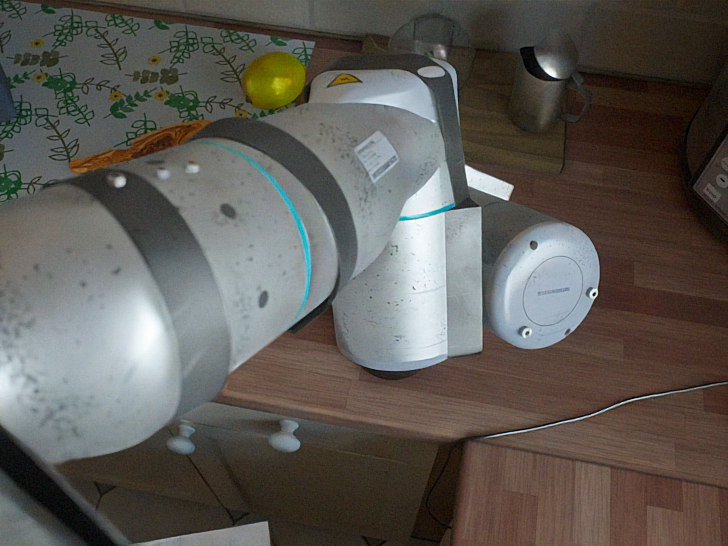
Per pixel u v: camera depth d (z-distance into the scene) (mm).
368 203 373
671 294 872
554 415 793
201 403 288
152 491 1474
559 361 826
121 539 207
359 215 365
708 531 731
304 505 1337
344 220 351
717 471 762
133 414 254
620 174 967
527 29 1024
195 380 267
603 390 808
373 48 1059
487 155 960
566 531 730
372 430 813
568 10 985
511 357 828
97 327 237
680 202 943
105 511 1619
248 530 907
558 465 764
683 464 766
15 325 231
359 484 1130
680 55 1012
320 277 341
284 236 311
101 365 240
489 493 749
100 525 211
